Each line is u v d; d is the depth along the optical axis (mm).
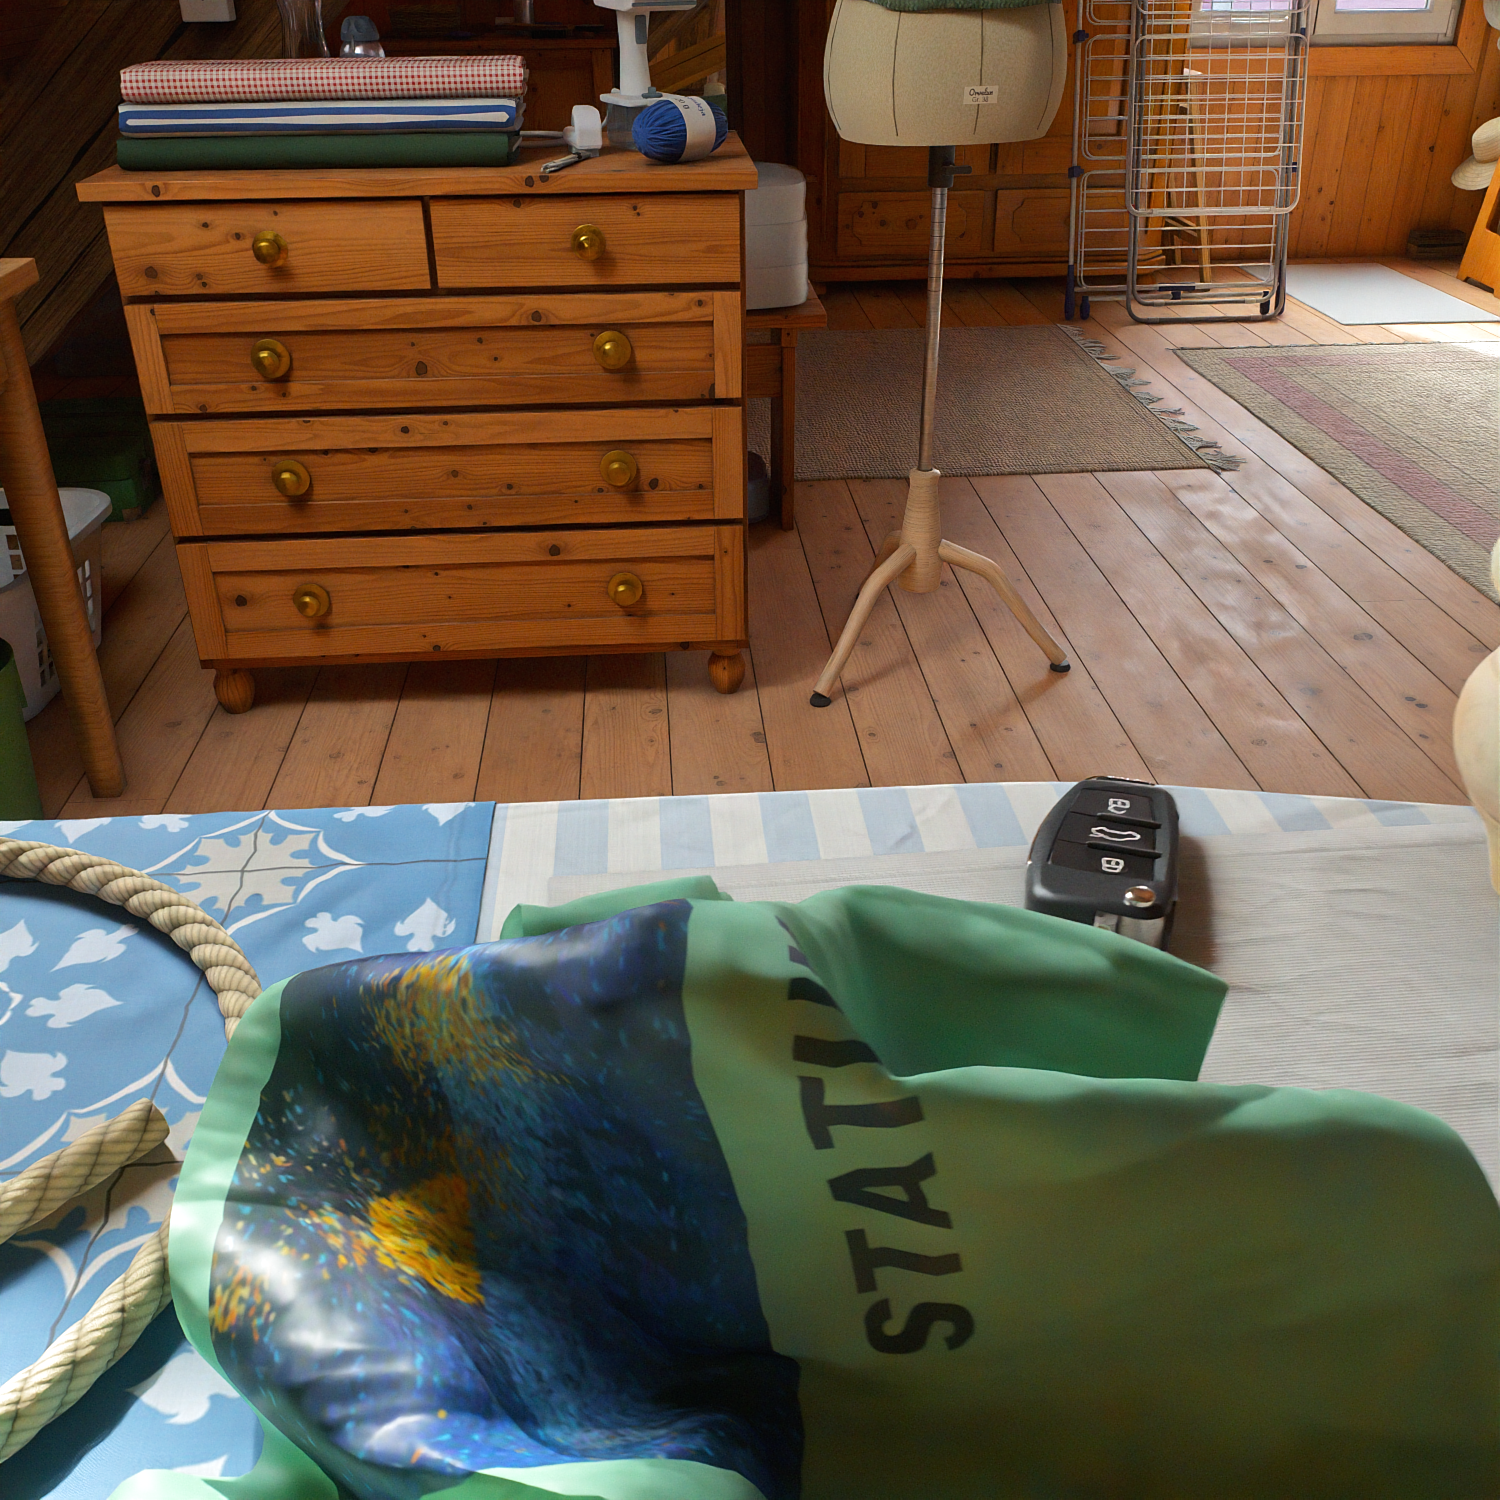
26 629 2271
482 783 2163
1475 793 372
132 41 2324
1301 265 5377
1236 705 2364
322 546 2191
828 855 411
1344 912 384
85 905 390
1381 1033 343
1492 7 5062
